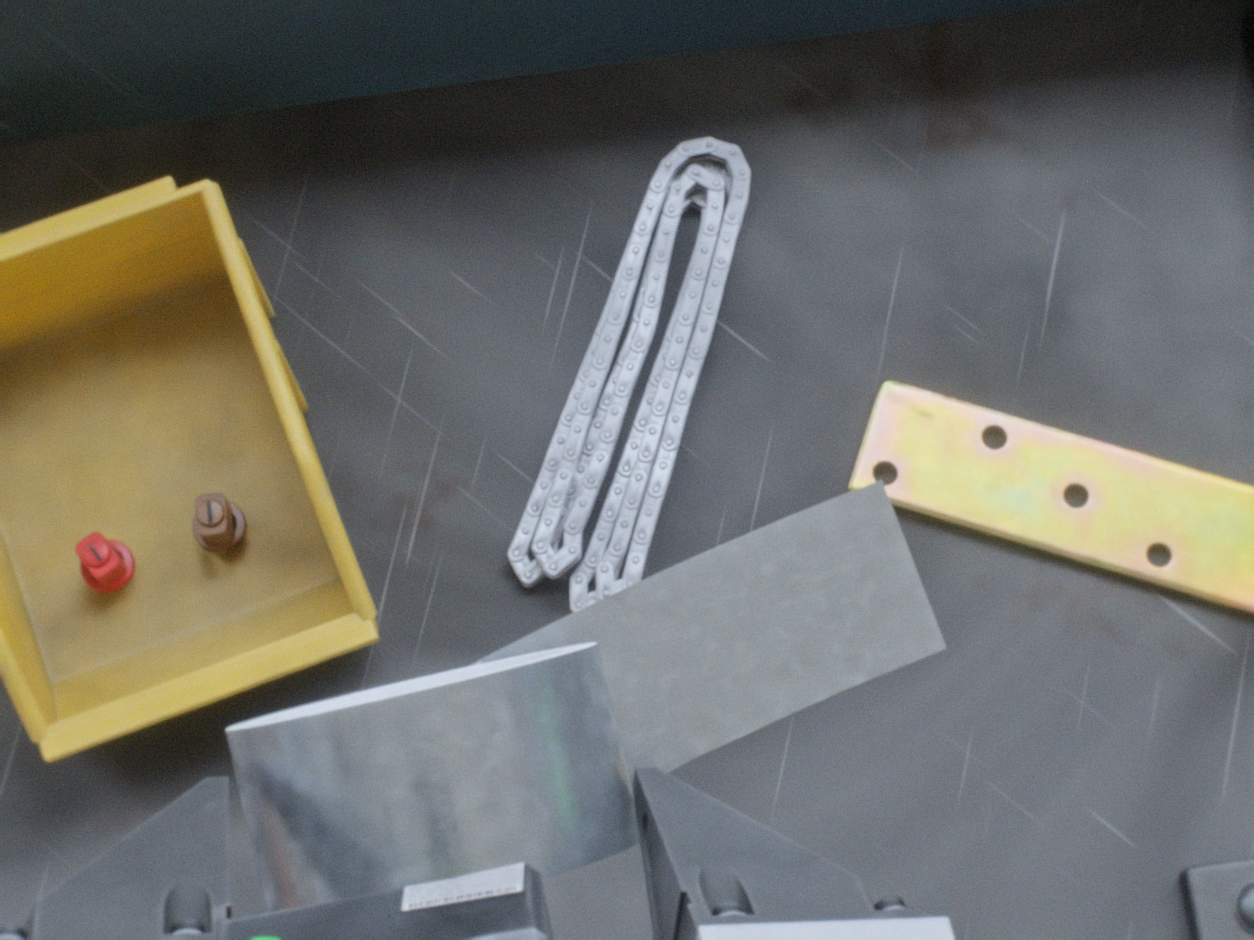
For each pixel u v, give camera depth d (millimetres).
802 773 793
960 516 809
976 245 841
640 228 827
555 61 850
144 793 793
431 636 806
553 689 462
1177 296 835
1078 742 795
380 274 840
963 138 851
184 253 806
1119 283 837
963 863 785
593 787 465
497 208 846
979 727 796
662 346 826
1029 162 849
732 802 791
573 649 477
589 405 811
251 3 781
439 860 449
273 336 823
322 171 850
